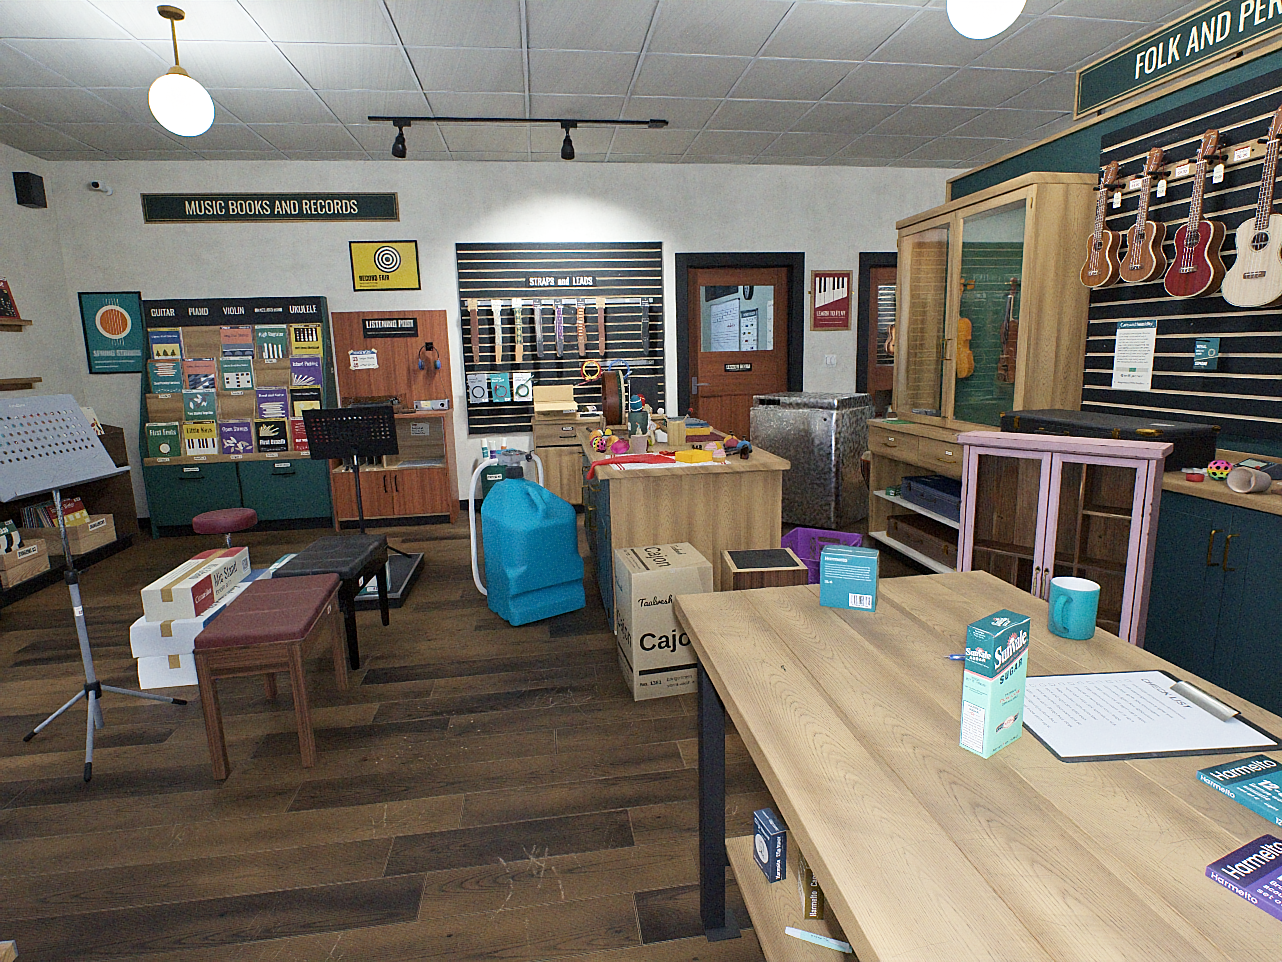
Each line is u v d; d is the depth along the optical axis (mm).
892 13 3200
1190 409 2692
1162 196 2758
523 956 1512
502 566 3374
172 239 5256
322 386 5407
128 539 4998
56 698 2737
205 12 2993
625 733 2402
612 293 5818
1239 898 641
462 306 5652
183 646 2802
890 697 1042
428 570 4293
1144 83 2882
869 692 1059
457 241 5576
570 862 1795
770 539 3057
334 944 1552
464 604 3691
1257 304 2302
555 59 3626
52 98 3874
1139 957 584
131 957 1521
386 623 3420
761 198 5887
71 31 3103
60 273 5130
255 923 1614
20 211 4739
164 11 2923
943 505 3721
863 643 1234
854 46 3553
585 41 3423
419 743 2370
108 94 3858
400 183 5436
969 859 708
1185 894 649
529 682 2794
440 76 3800
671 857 1803
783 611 1395
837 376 6271
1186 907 634
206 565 3098
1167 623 2303
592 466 3012
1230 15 2499
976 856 711
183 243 5272
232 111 4210
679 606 1454
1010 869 691
